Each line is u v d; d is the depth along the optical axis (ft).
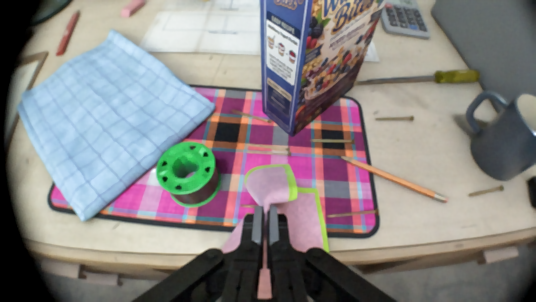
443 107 1.265
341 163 1.024
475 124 1.095
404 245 0.866
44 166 0.915
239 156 1.008
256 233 0.469
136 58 1.228
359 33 0.902
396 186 0.994
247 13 1.603
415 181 1.013
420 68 1.429
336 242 0.858
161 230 0.834
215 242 0.829
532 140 0.813
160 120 1.015
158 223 0.837
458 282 2.979
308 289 0.420
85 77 1.150
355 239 0.868
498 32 1.222
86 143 0.945
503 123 0.924
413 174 1.030
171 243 0.813
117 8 1.584
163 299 0.316
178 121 0.997
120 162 0.866
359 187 0.971
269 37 0.783
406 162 1.061
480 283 2.970
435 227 0.908
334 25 0.730
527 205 0.978
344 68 1.013
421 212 0.939
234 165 0.984
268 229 0.482
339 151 1.056
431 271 3.053
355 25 0.834
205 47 1.380
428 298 2.866
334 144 1.074
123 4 1.615
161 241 0.814
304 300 0.315
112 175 0.842
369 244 0.861
